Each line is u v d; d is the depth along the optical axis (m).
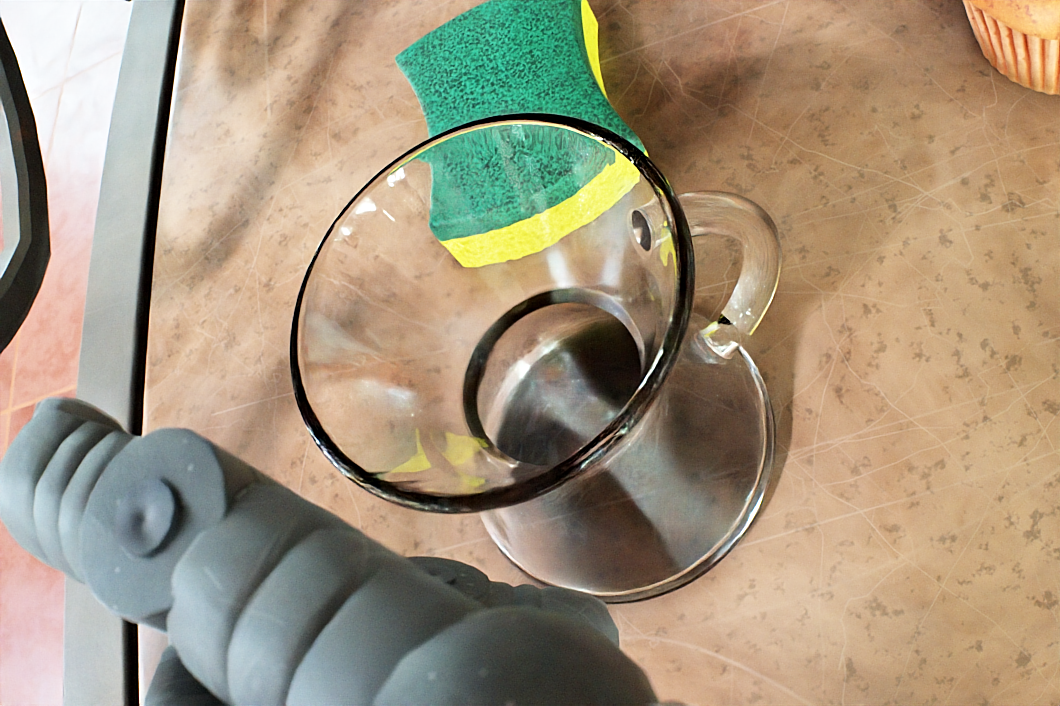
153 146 0.448
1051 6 0.240
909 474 0.257
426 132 0.370
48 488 0.073
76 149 1.503
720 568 0.266
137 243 0.424
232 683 0.060
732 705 0.249
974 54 0.299
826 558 0.256
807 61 0.321
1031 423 0.249
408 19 0.400
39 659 1.120
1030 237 0.269
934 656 0.235
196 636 0.061
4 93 0.368
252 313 0.366
